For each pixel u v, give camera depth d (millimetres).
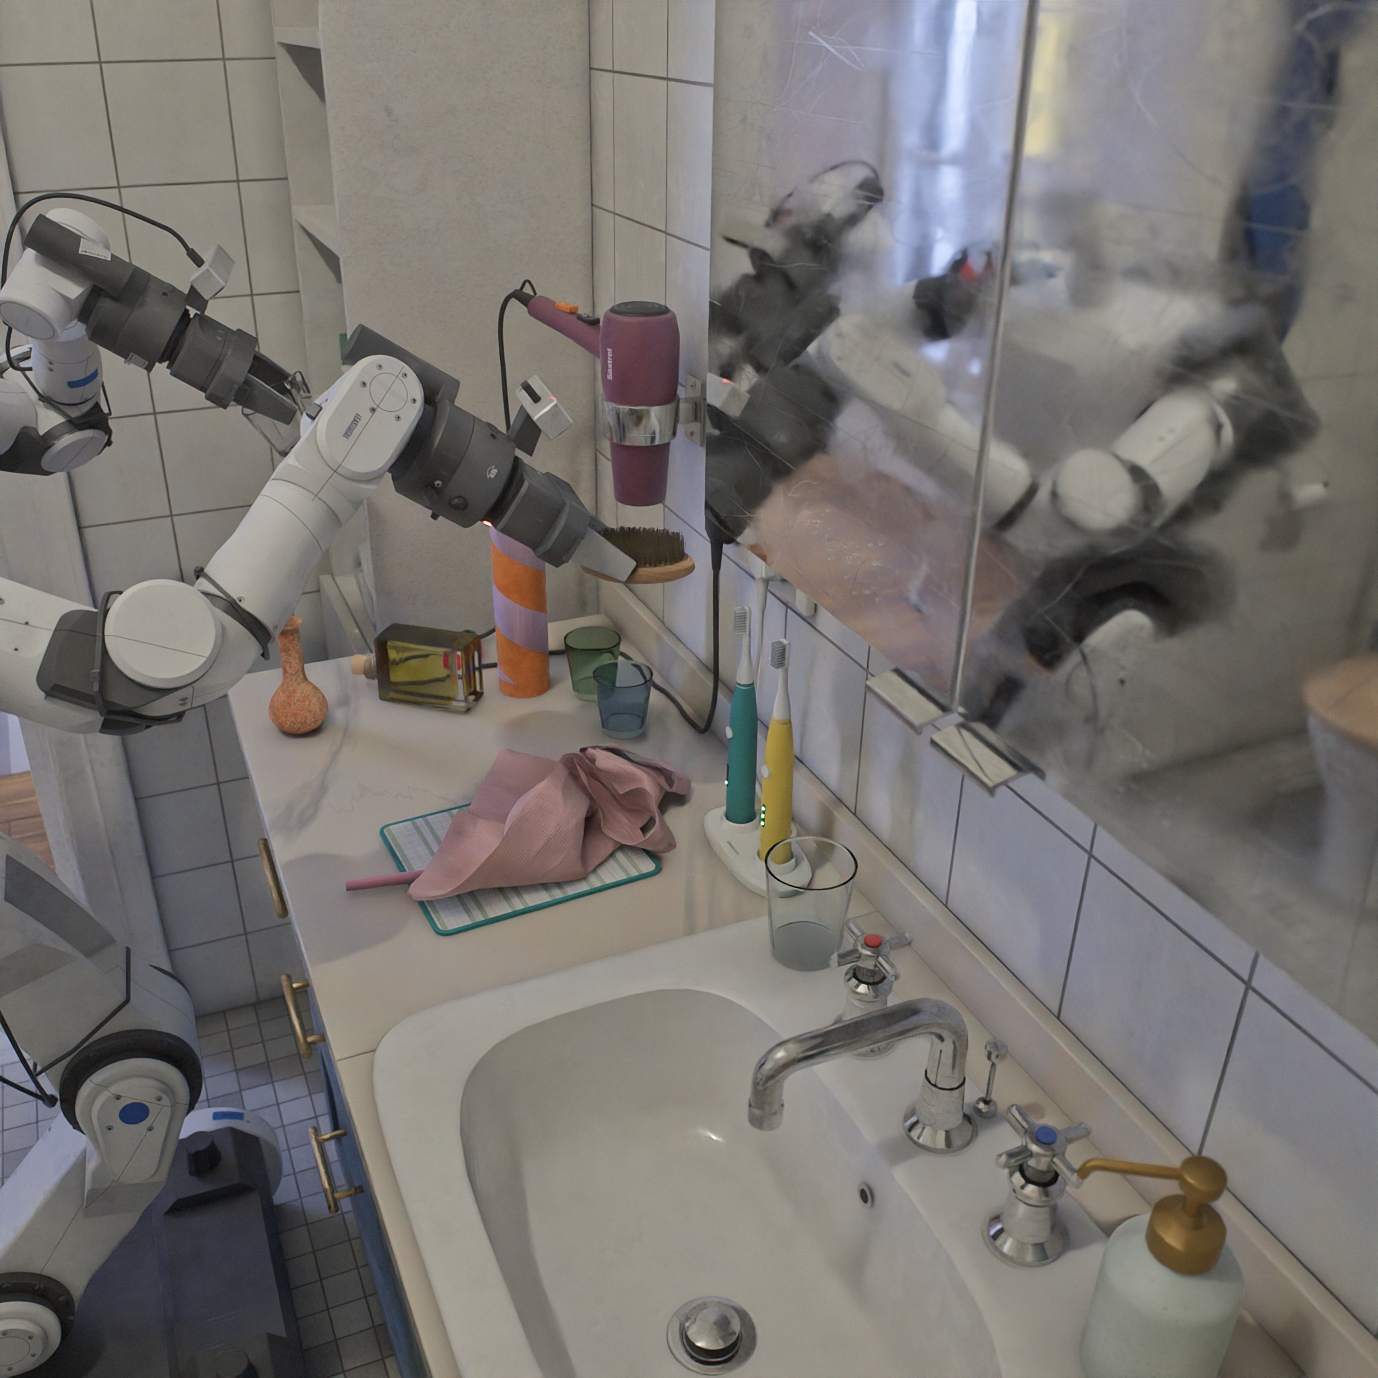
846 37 739
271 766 1391
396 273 1507
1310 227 482
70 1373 1494
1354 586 494
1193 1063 857
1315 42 464
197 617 924
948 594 749
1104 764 649
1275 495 521
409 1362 1515
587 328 1374
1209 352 539
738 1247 1006
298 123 1700
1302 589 517
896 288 740
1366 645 494
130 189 1692
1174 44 524
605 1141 1079
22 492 1792
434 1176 893
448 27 1415
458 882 1181
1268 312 507
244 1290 1580
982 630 725
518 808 1190
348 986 1086
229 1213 1682
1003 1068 1017
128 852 2076
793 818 1319
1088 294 599
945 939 1090
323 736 1449
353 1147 1558
